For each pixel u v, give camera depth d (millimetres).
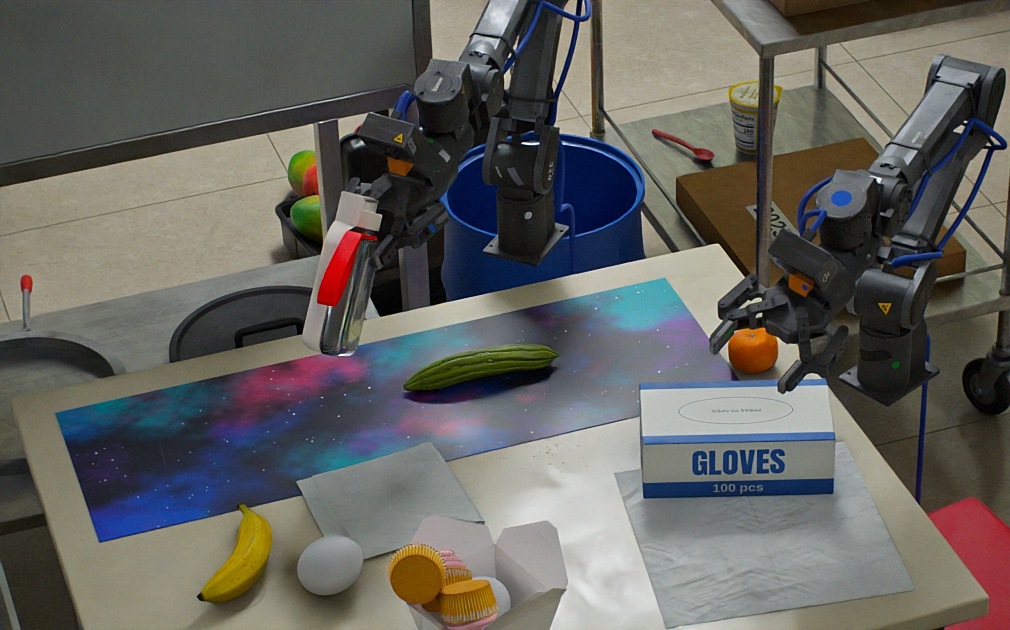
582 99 5375
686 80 5425
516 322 3405
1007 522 4215
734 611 2927
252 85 3608
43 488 3153
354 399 3279
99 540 3067
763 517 3060
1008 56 5465
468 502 3091
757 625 2908
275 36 3580
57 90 3514
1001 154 5144
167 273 4897
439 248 4661
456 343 3371
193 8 3517
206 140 3627
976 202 5003
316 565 2936
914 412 4465
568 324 3397
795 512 3066
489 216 4323
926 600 2932
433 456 3163
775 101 4626
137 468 3178
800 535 3031
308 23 3586
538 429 3215
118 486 3150
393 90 3683
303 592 2980
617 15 5668
